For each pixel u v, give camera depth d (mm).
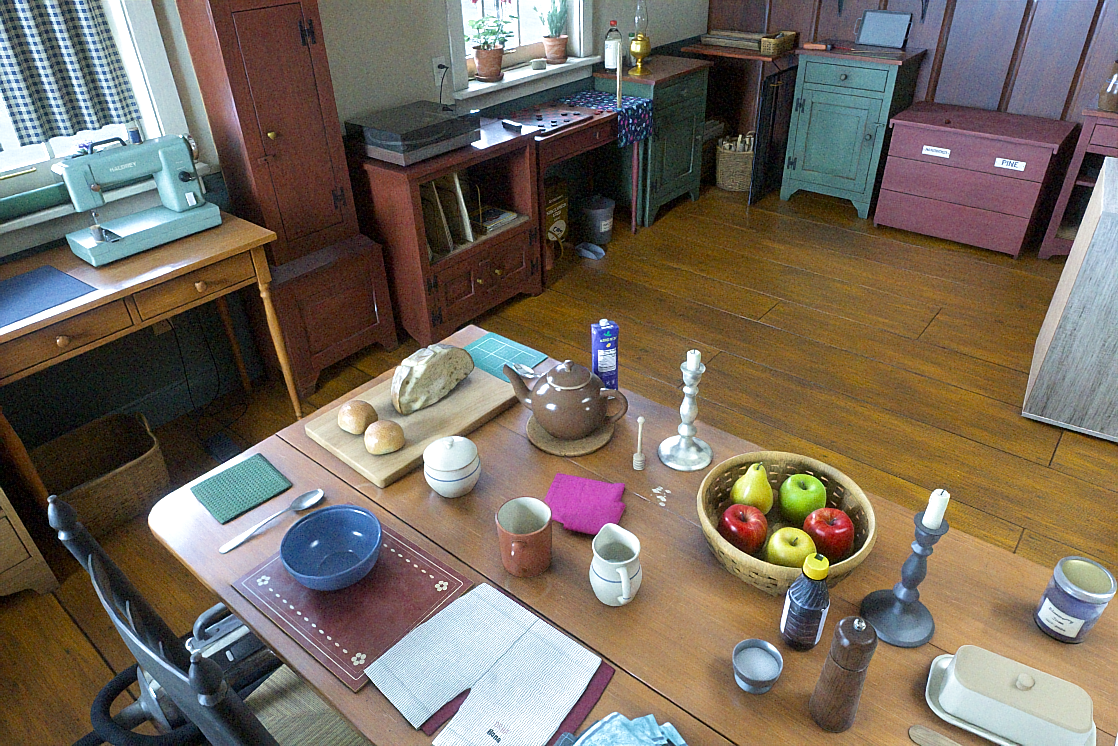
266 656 1647
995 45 3745
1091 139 3354
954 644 997
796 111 4174
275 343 2465
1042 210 3877
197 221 2253
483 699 943
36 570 2022
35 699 1790
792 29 4361
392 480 1301
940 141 3665
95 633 1953
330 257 2736
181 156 2182
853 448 2509
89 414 2512
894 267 3666
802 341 3099
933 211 3837
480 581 1114
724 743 892
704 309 3354
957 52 3869
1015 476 2366
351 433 1392
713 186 4706
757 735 899
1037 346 2876
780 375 2891
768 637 1017
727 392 2805
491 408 1447
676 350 3067
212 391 2844
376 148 2728
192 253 2156
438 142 2757
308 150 2545
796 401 2744
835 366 2934
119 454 2592
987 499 2283
